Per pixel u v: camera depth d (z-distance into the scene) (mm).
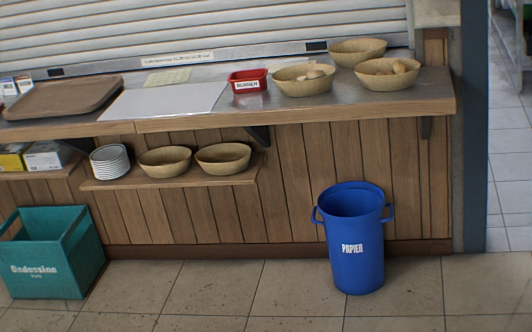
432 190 2587
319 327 2470
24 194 2998
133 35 2722
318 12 2532
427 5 2212
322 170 2632
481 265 2636
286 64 2560
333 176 2637
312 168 2635
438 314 2423
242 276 2835
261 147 2627
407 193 2616
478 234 2659
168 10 2633
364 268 2522
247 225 2847
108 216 2969
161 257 3032
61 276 2785
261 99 2274
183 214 2880
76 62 2842
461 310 2420
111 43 2759
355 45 2511
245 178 2457
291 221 2793
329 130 2531
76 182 2899
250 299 2686
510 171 3251
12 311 2838
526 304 2382
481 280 2553
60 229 3026
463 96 2356
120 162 2595
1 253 2779
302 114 2157
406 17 2473
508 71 4423
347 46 2512
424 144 2487
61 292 2840
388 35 2520
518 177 3188
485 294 2475
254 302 2665
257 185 2729
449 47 2279
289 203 2745
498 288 2492
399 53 2486
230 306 2664
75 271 2788
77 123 2358
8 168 2691
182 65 2756
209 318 2616
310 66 2329
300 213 2762
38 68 2894
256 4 2556
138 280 2920
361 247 2464
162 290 2829
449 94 2072
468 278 2578
